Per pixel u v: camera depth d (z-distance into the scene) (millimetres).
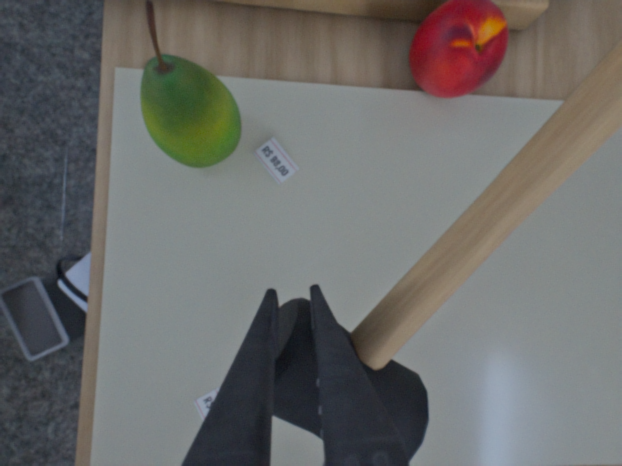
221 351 267
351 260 283
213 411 112
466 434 284
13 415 1013
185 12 282
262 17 288
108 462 254
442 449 281
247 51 285
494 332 292
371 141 291
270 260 275
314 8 288
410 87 299
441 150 297
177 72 185
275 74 287
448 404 284
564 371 297
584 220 307
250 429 105
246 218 275
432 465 280
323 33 293
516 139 305
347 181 286
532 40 314
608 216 310
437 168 295
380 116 293
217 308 269
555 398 294
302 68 289
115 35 275
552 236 303
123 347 260
